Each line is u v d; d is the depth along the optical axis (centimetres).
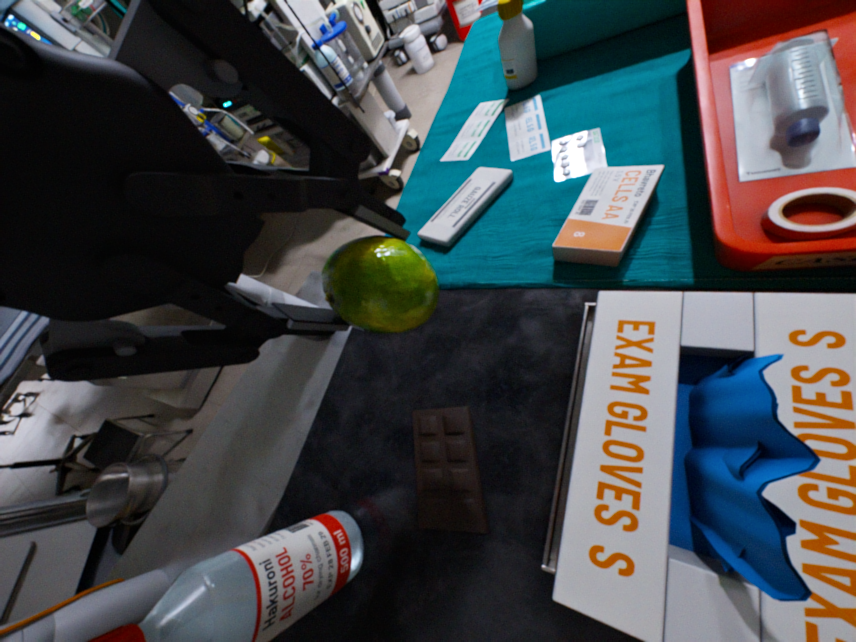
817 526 13.1
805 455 11.6
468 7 201.1
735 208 26.5
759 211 25.6
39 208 6.7
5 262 6.9
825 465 13.7
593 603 14.9
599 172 30.3
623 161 33.4
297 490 33.5
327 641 26.2
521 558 23.1
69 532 130.7
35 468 227.6
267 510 53.5
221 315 10.6
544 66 45.6
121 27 6.5
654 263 27.8
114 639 14.7
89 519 123.6
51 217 6.9
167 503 64.2
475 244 37.1
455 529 25.4
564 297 30.0
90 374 9.6
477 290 34.5
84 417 228.7
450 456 27.6
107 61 6.1
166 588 55.0
